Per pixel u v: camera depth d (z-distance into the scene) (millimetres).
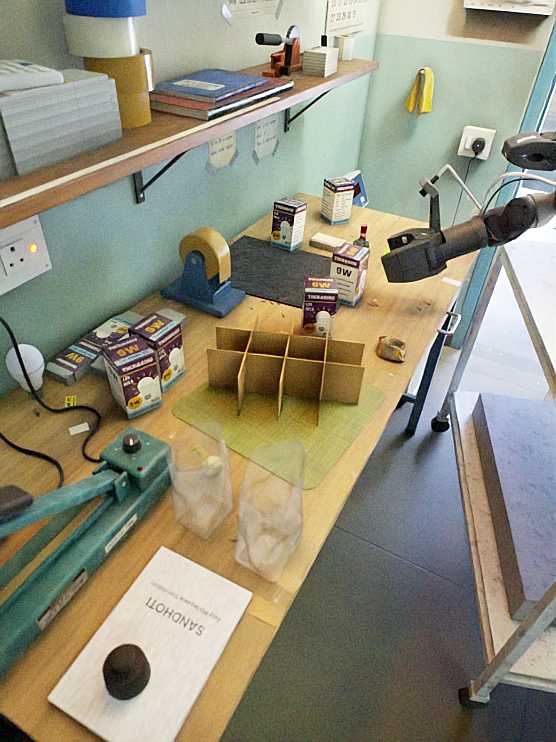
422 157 2003
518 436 1542
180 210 1183
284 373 896
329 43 1553
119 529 668
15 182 609
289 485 778
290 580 661
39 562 605
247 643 600
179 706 539
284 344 941
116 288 1079
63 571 610
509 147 1162
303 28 1390
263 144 1409
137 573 660
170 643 587
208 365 908
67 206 895
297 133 1567
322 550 1577
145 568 656
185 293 1140
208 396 918
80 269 972
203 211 1266
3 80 585
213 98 873
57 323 966
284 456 818
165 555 670
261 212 1535
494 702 1277
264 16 1215
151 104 884
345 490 775
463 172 1961
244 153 1341
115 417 872
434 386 2194
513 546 1257
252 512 738
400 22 1789
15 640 553
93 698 542
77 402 896
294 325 1104
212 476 784
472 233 1037
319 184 1854
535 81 1702
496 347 2431
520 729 1234
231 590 638
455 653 1362
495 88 1763
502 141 1841
